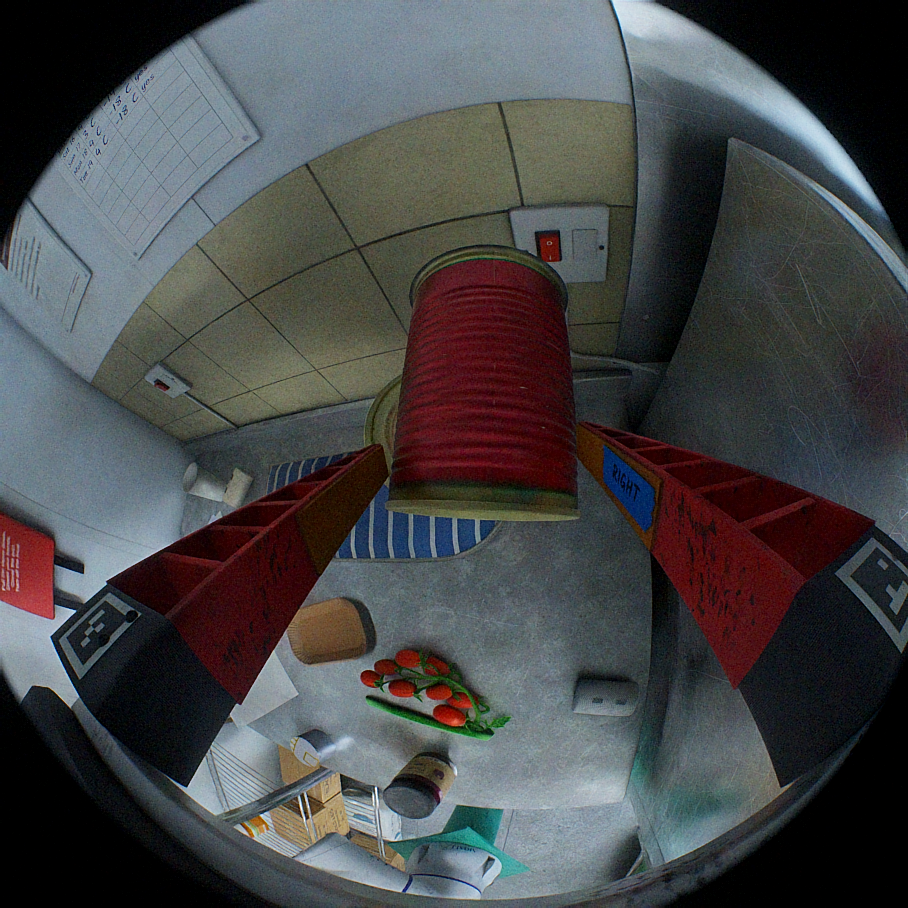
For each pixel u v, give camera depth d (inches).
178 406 18.58
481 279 4.70
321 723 13.72
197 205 5.72
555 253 8.68
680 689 8.28
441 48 2.47
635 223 7.28
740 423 6.52
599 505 15.00
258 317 11.83
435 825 28.83
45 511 7.96
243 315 11.53
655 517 2.20
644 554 13.35
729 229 4.31
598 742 9.93
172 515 23.15
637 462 2.59
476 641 14.08
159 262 7.30
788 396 4.12
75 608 8.57
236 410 19.75
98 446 14.74
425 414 4.51
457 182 6.92
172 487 23.58
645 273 9.15
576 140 4.98
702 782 3.36
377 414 7.54
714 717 5.01
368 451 4.47
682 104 2.29
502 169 6.38
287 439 22.87
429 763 10.40
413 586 16.05
